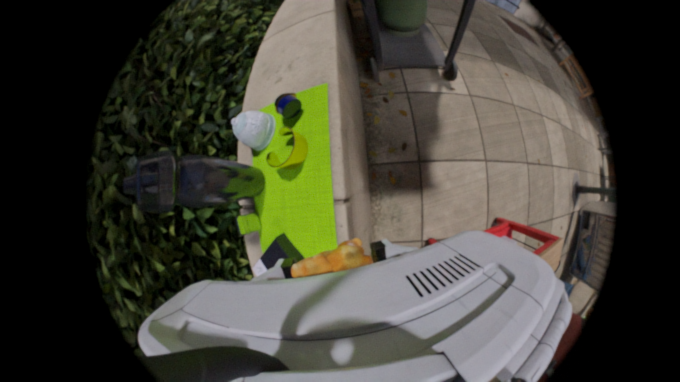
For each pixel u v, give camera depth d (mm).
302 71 224
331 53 207
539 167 450
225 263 367
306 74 223
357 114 563
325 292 55
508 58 364
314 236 235
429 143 668
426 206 697
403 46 522
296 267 94
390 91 682
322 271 93
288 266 99
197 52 151
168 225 219
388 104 698
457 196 651
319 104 217
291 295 54
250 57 446
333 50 205
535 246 483
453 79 525
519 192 529
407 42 511
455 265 53
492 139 561
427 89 632
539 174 455
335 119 216
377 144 733
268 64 246
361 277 63
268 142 242
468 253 57
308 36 214
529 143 464
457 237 75
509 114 492
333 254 106
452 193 657
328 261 100
